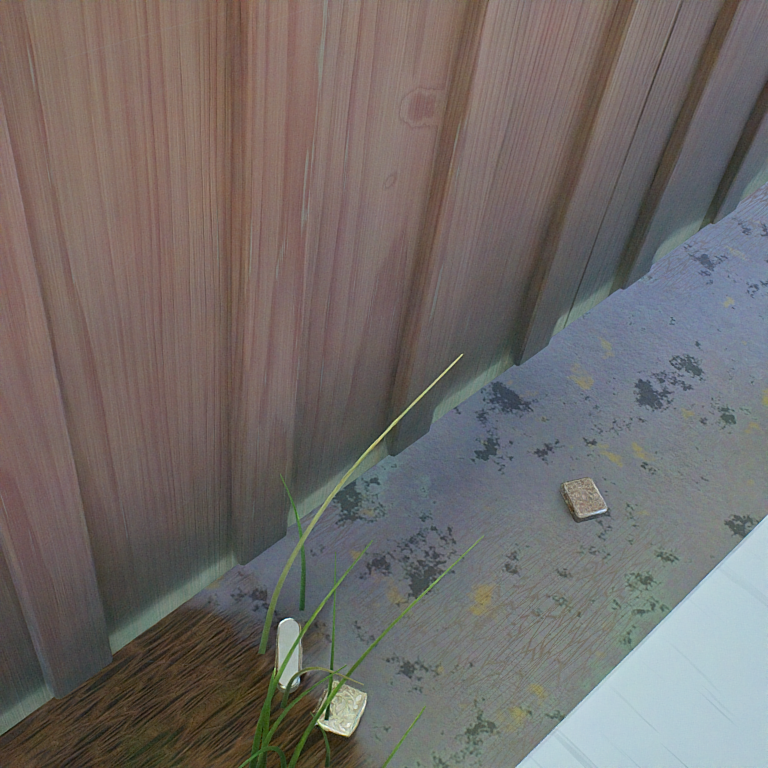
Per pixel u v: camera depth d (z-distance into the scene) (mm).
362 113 518
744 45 791
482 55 540
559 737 435
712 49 770
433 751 664
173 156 441
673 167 849
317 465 745
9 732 642
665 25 700
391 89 523
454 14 521
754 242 1021
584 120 697
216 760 645
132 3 377
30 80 366
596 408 862
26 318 421
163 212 459
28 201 400
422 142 575
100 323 476
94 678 669
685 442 850
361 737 665
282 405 624
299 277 548
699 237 1016
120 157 420
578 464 823
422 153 582
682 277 976
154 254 472
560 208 754
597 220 834
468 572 750
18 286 407
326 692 672
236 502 678
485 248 718
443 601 733
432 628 719
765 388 898
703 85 790
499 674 703
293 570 735
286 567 617
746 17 759
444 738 671
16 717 658
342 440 749
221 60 426
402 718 676
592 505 788
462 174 604
